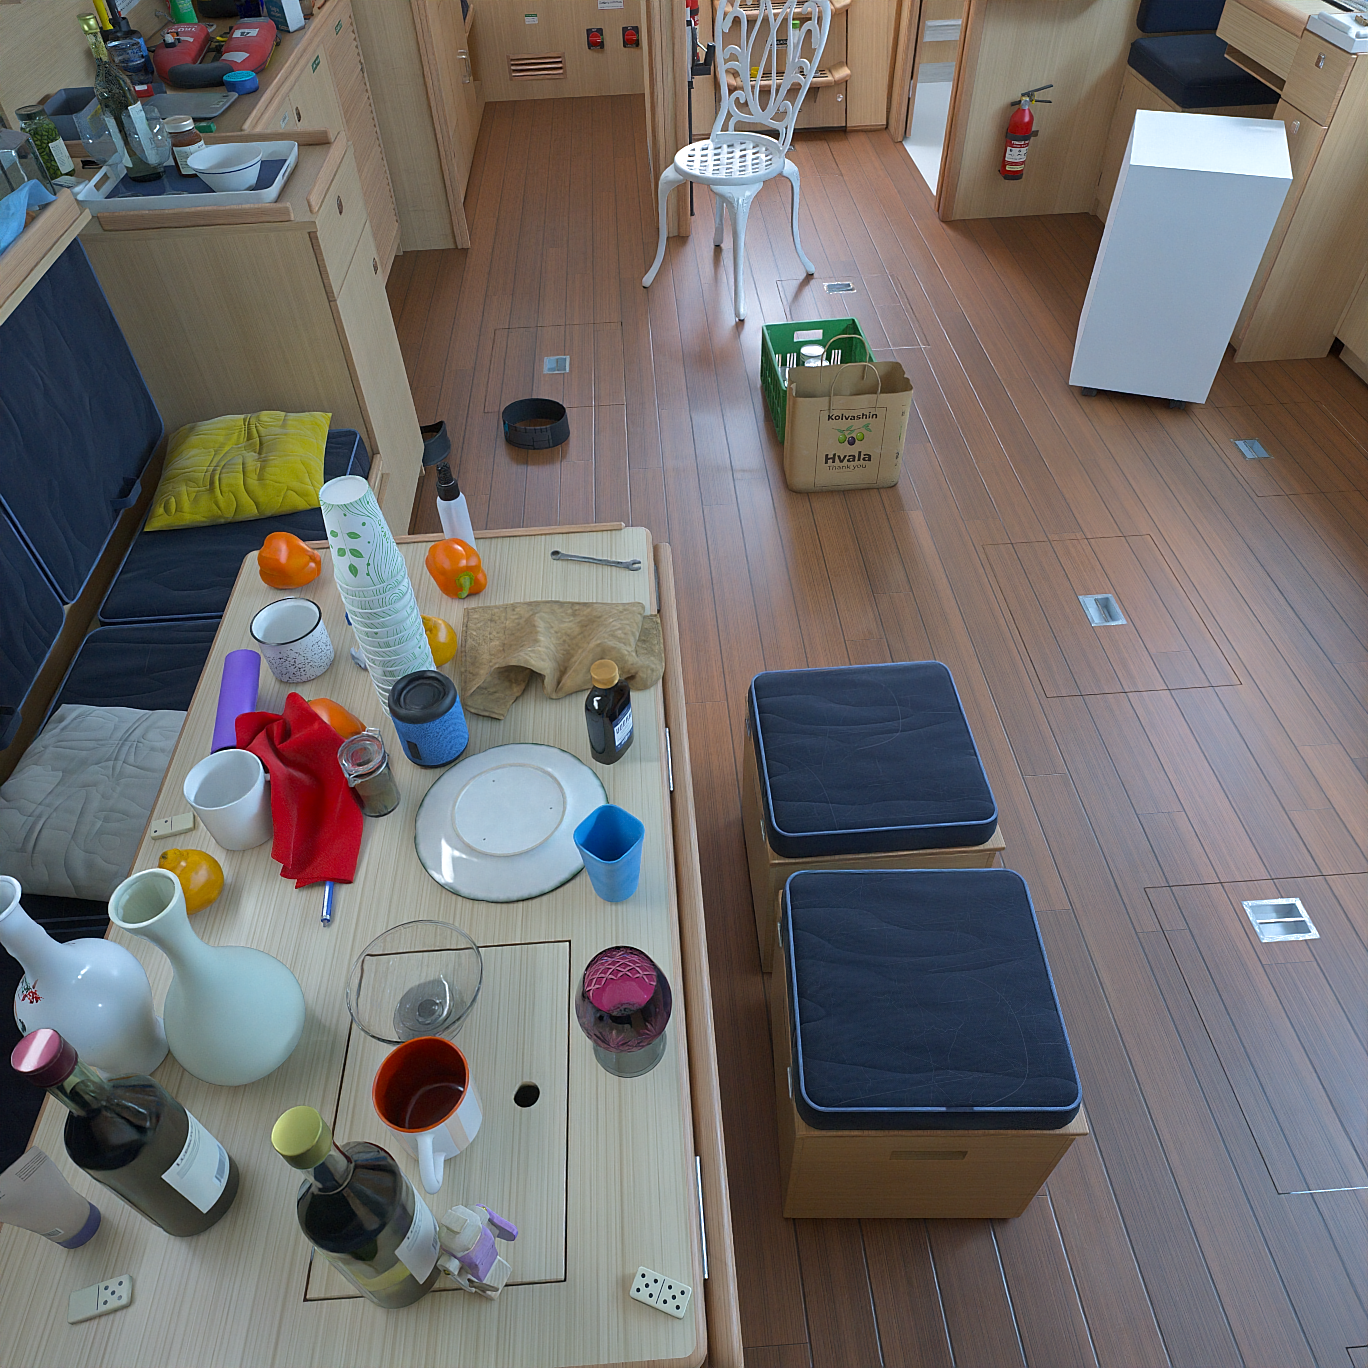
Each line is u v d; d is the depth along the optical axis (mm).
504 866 1119
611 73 5214
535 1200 894
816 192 4309
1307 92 2792
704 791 2125
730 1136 1640
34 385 1791
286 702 1223
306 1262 866
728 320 3547
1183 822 2033
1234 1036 1728
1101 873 1958
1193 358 2924
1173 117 2866
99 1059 913
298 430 2166
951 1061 1272
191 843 1172
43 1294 855
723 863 2000
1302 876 1939
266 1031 920
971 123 3815
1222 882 1937
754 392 3212
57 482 1841
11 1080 1285
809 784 1580
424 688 1204
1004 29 3595
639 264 3879
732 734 2231
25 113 2105
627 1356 812
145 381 2236
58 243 1854
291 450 2099
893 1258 1511
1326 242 2974
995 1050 1279
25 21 2359
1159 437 2970
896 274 3753
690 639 2443
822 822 1535
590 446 3030
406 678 1207
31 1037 697
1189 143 2726
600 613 1393
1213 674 2310
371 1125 944
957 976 1349
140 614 1909
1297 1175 1573
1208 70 3330
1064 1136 1285
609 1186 900
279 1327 833
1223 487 2794
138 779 1491
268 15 2976
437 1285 851
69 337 1910
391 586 1141
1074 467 2880
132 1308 846
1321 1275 1479
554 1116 944
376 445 2391
